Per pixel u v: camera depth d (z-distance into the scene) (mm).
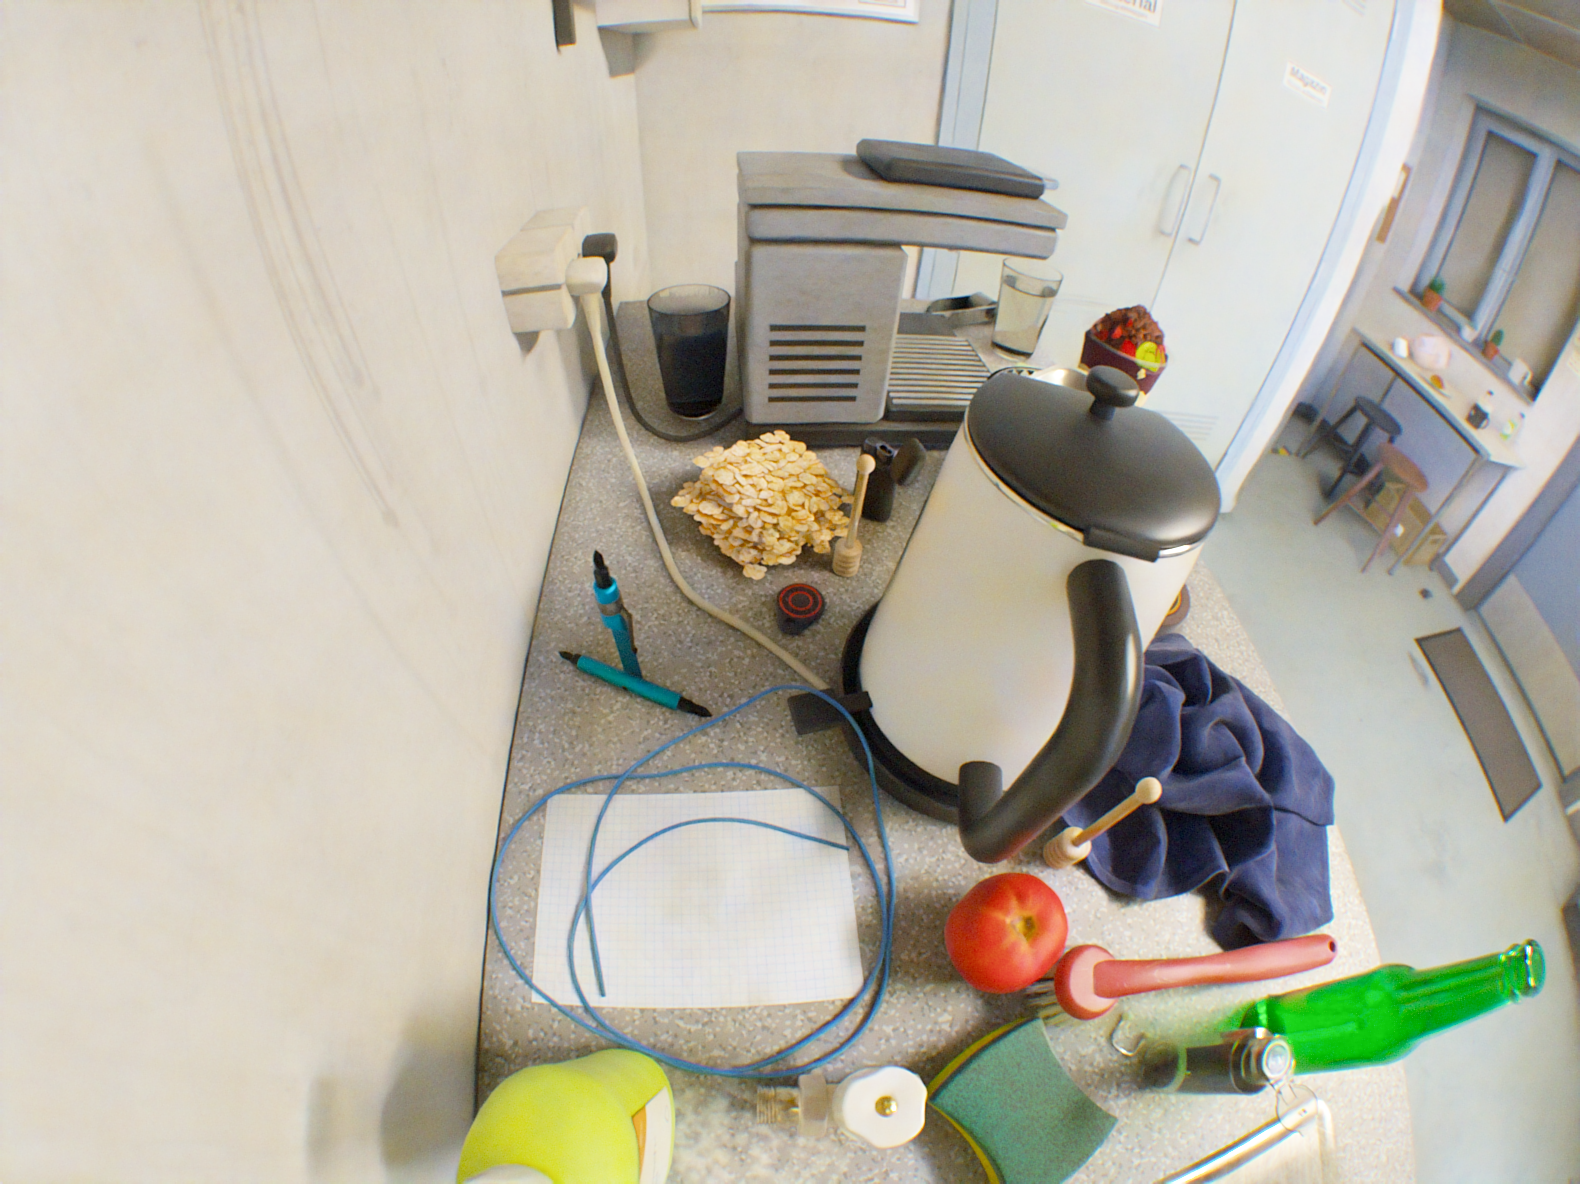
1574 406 796
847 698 341
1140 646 166
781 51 858
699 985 267
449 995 226
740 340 567
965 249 412
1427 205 1305
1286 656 1423
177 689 110
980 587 233
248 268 130
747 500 451
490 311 340
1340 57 626
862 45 847
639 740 365
